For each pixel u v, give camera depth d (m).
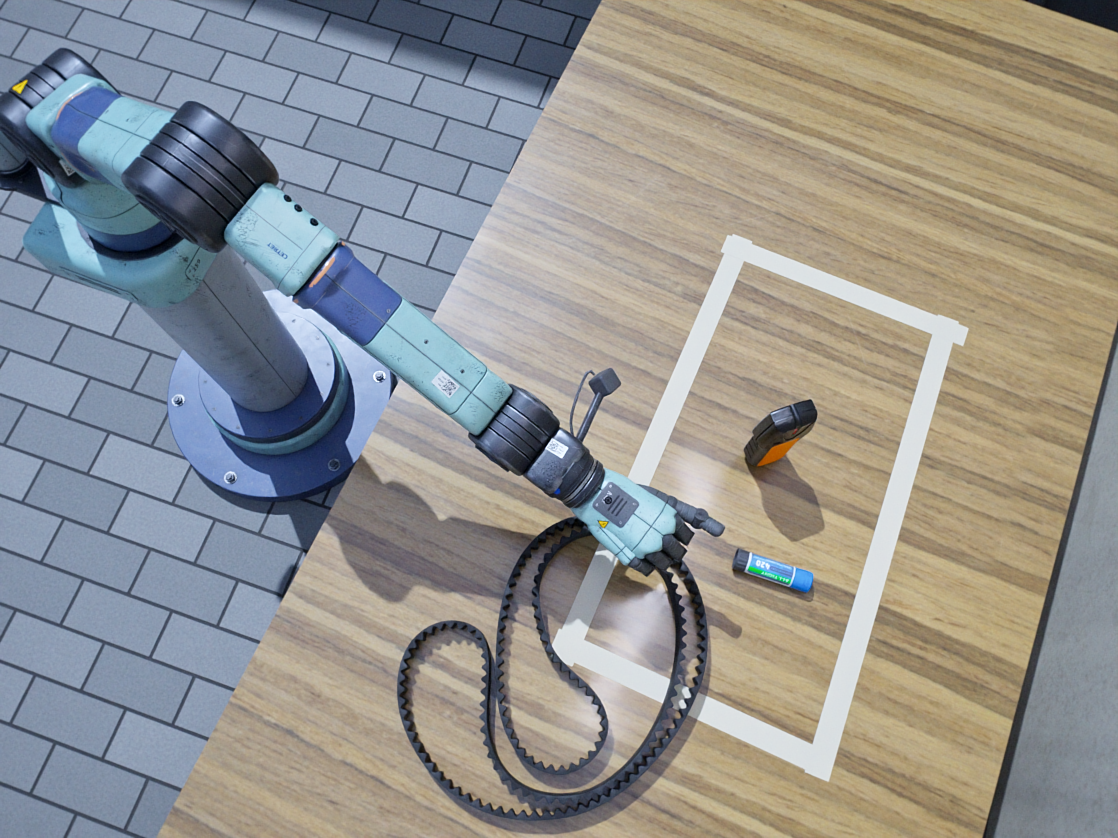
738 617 1.085
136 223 1.145
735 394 1.176
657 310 1.212
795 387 1.180
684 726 1.044
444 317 1.204
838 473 1.144
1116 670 1.122
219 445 1.889
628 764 1.005
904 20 1.373
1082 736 1.148
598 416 1.163
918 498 1.135
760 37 1.359
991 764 1.036
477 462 1.141
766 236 1.251
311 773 1.022
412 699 1.049
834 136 1.304
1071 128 1.315
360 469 1.136
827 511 1.128
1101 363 1.197
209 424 1.904
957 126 1.313
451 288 1.218
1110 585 1.195
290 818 1.007
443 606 1.084
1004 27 1.371
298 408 1.819
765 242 1.248
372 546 1.106
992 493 1.138
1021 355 1.199
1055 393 1.183
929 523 1.125
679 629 1.054
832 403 1.174
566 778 1.025
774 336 1.203
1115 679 1.118
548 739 1.038
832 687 1.060
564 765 1.029
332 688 1.052
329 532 1.110
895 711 1.053
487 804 0.990
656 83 1.329
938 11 1.379
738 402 1.172
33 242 1.206
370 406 1.922
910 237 1.253
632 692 1.055
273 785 1.018
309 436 1.852
